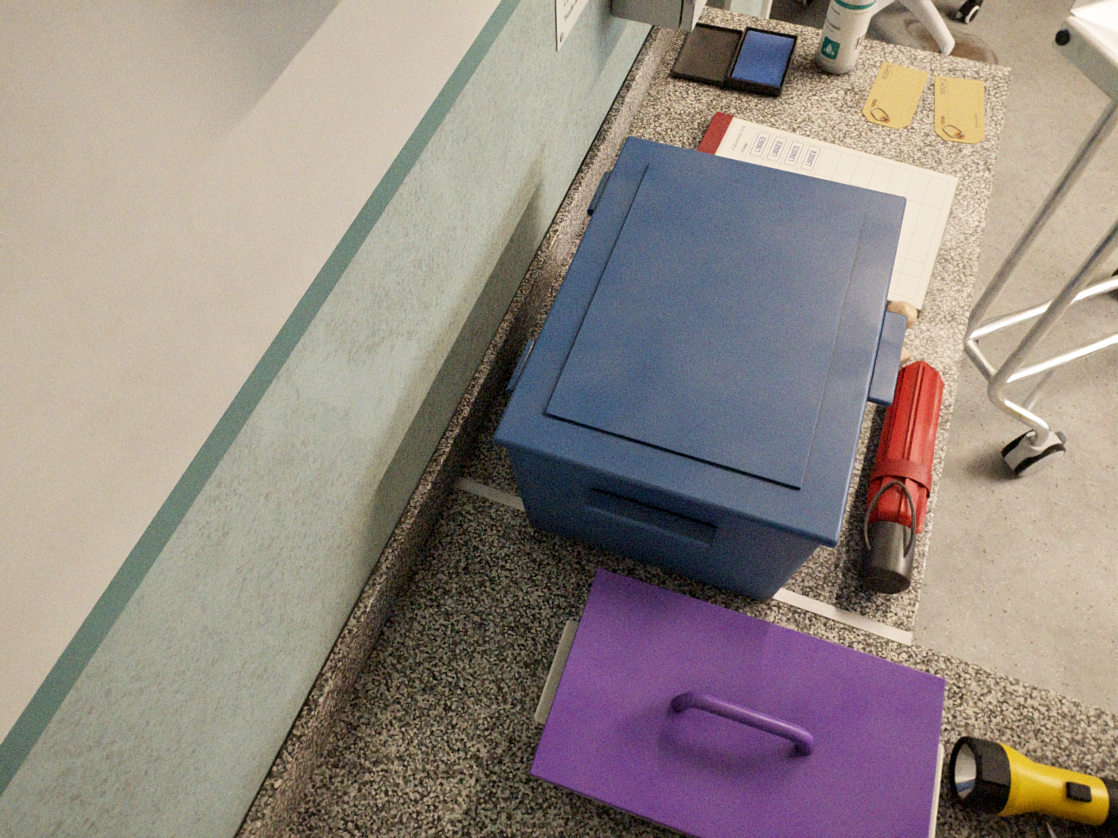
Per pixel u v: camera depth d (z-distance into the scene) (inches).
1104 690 61.35
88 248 12.65
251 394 18.02
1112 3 45.06
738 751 22.96
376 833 26.07
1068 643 63.13
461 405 31.10
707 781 22.60
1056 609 64.45
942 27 92.45
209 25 13.61
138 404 14.74
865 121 41.49
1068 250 82.24
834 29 41.35
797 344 25.99
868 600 29.32
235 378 17.28
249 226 16.18
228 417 17.46
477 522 31.25
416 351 25.98
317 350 20.13
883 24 100.62
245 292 16.71
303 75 16.36
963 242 37.39
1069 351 63.51
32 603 13.79
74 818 16.66
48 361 12.58
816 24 101.01
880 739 23.01
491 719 27.68
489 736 27.41
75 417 13.44
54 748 15.43
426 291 25.30
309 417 20.77
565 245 36.98
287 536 21.59
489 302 31.22
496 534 30.99
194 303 15.34
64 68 11.34
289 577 22.41
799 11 102.37
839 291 26.99
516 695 28.04
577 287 27.51
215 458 17.47
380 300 22.53
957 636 63.62
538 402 25.32
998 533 67.69
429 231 24.18
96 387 13.67
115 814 18.00
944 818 25.82
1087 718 27.16
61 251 12.20
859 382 25.34
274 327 18.07
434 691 28.19
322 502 22.93
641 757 22.96
